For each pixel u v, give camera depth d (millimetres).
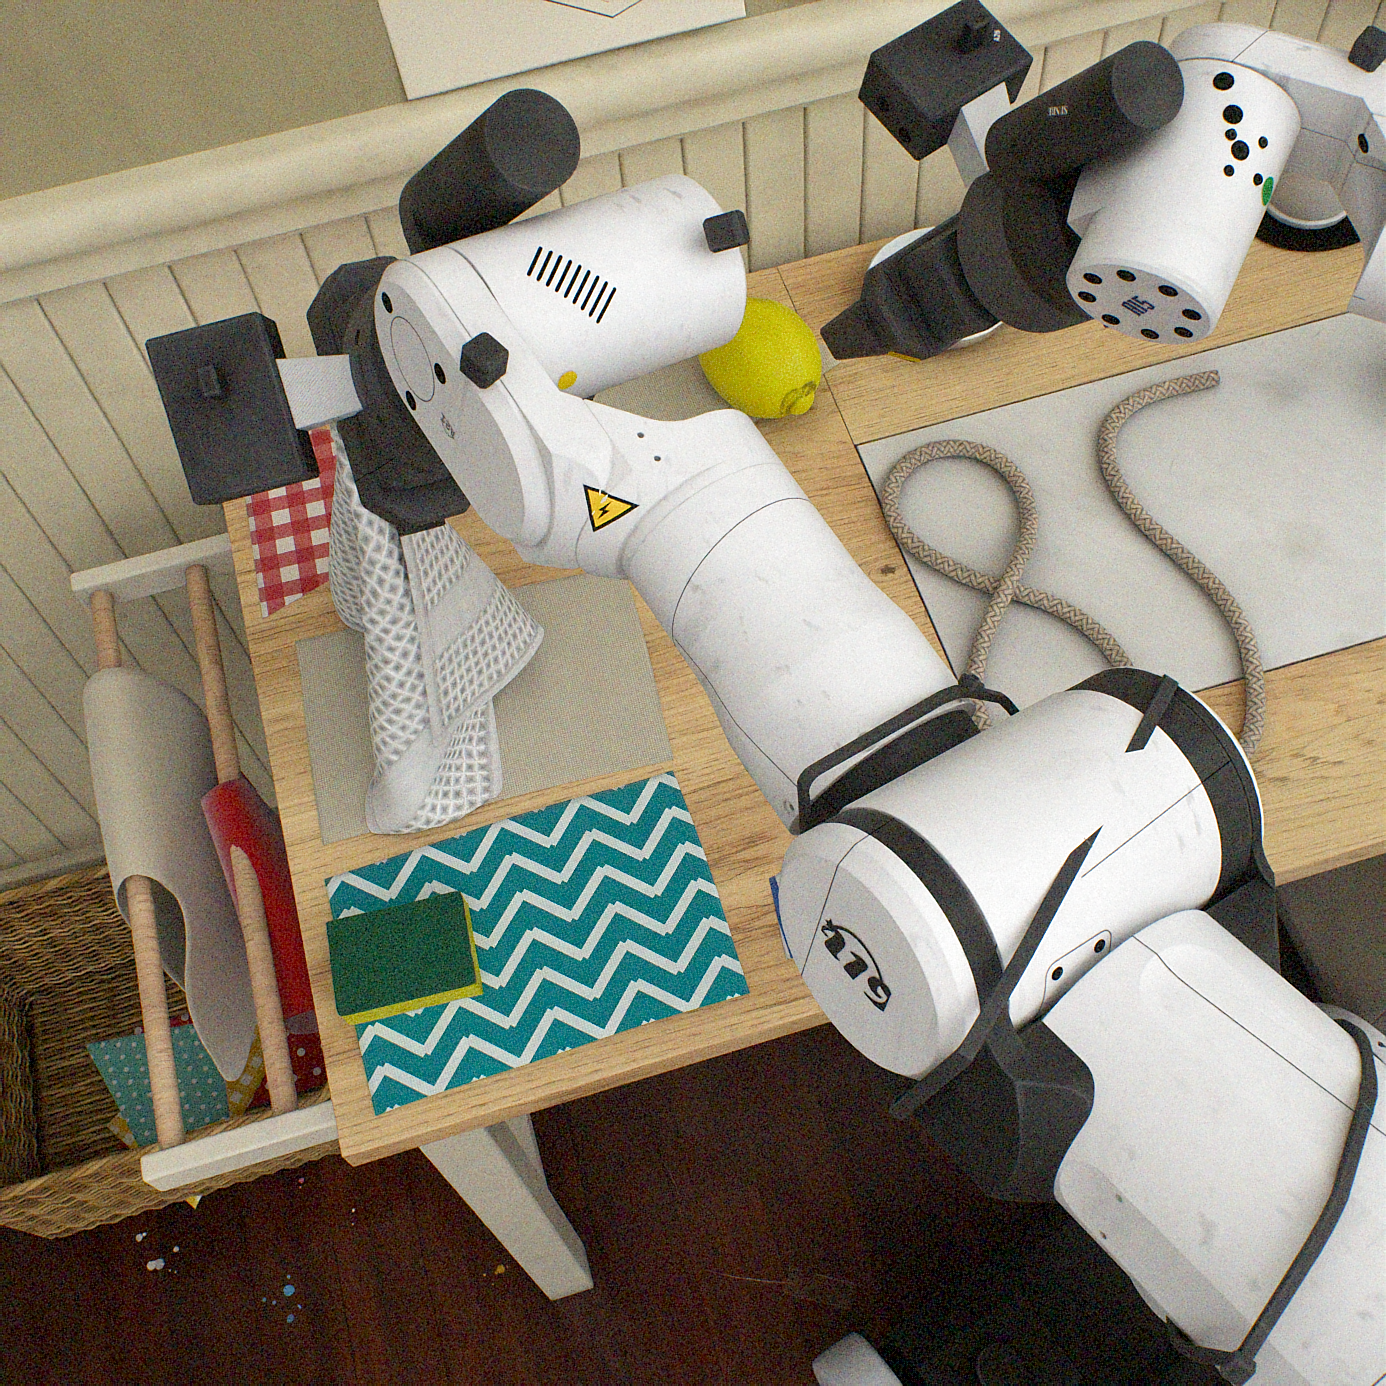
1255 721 980
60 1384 1553
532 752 1009
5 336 1074
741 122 1089
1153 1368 1337
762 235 1195
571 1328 1552
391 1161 1639
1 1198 1428
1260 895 477
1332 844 951
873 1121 1632
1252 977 441
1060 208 717
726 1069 1666
